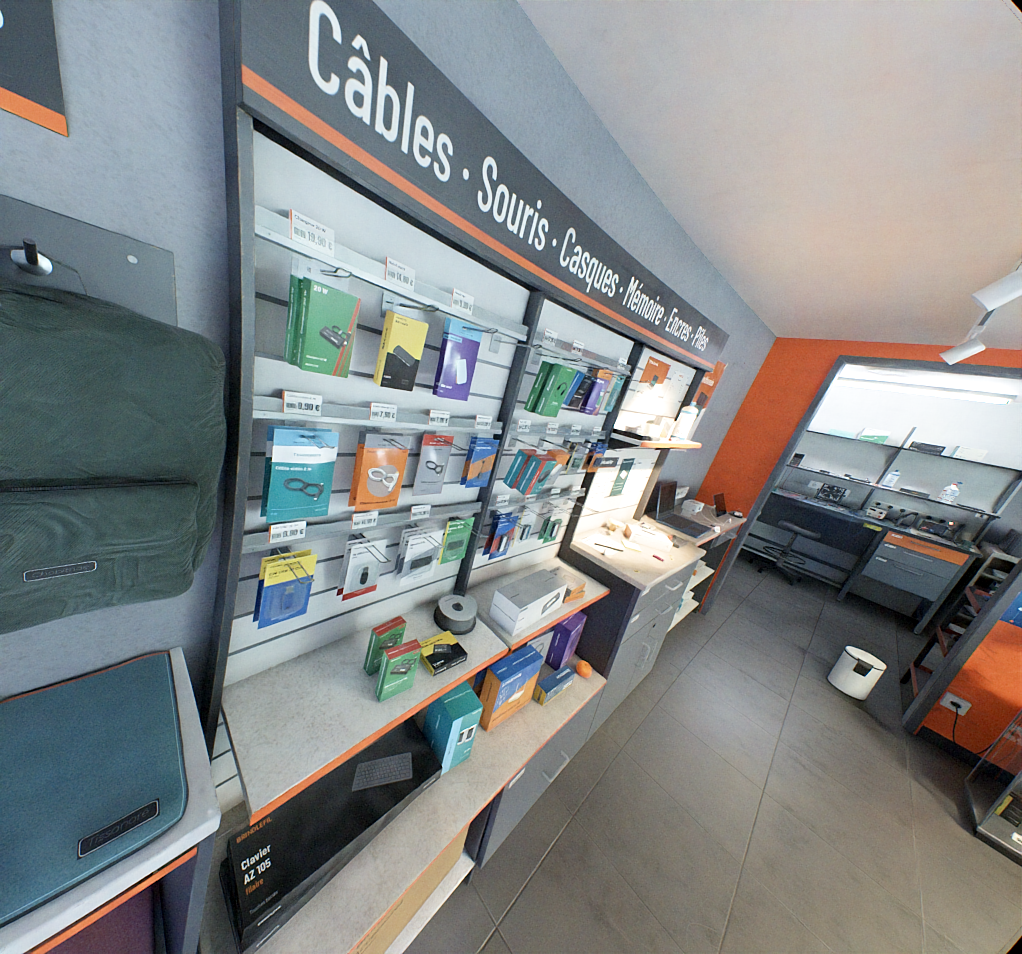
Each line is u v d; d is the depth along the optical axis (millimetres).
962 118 856
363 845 974
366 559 899
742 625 3295
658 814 1670
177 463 527
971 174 1006
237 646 840
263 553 795
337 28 547
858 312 2099
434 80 643
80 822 534
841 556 4706
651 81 890
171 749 617
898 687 3053
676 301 1475
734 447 3089
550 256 944
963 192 1074
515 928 1260
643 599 1617
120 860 511
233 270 597
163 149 548
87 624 684
